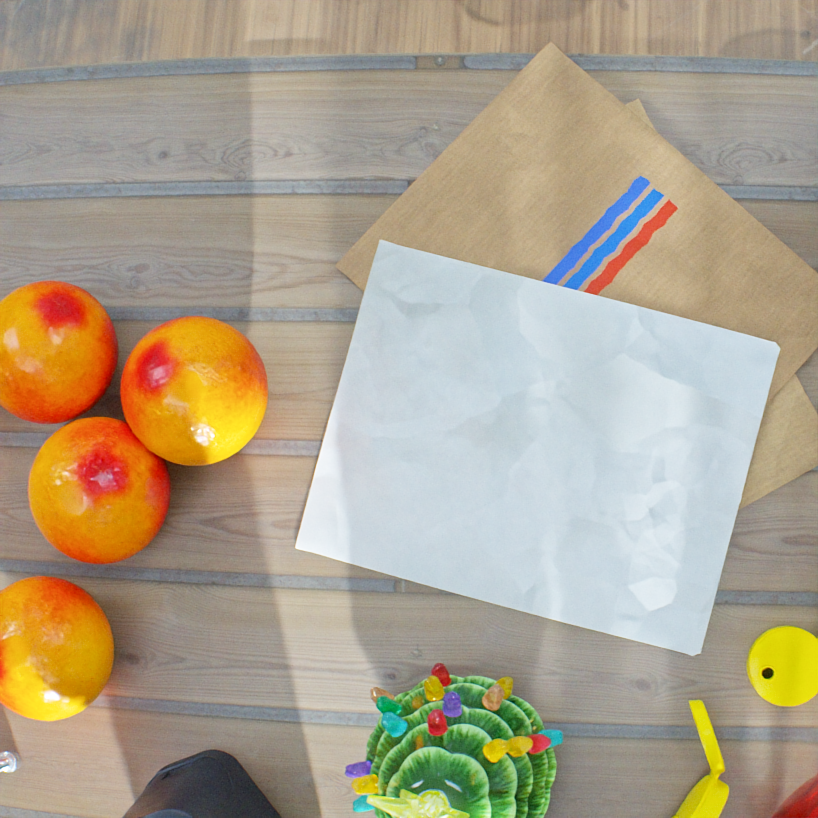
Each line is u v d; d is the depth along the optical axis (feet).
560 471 2.162
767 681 2.093
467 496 2.165
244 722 2.134
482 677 2.070
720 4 2.255
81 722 2.132
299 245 2.208
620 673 2.144
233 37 2.251
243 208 2.214
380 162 2.222
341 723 2.135
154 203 2.216
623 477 2.161
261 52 2.248
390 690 2.140
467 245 2.200
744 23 2.252
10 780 2.121
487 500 2.163
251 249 2.208
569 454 2.164
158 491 2.023
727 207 2.206
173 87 2.235
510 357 2.179
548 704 2.139
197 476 2.172
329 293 2.201
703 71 2.237
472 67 2.237
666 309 2.191
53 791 2.120
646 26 2.251
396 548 2.157
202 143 2.226
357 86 2.234
